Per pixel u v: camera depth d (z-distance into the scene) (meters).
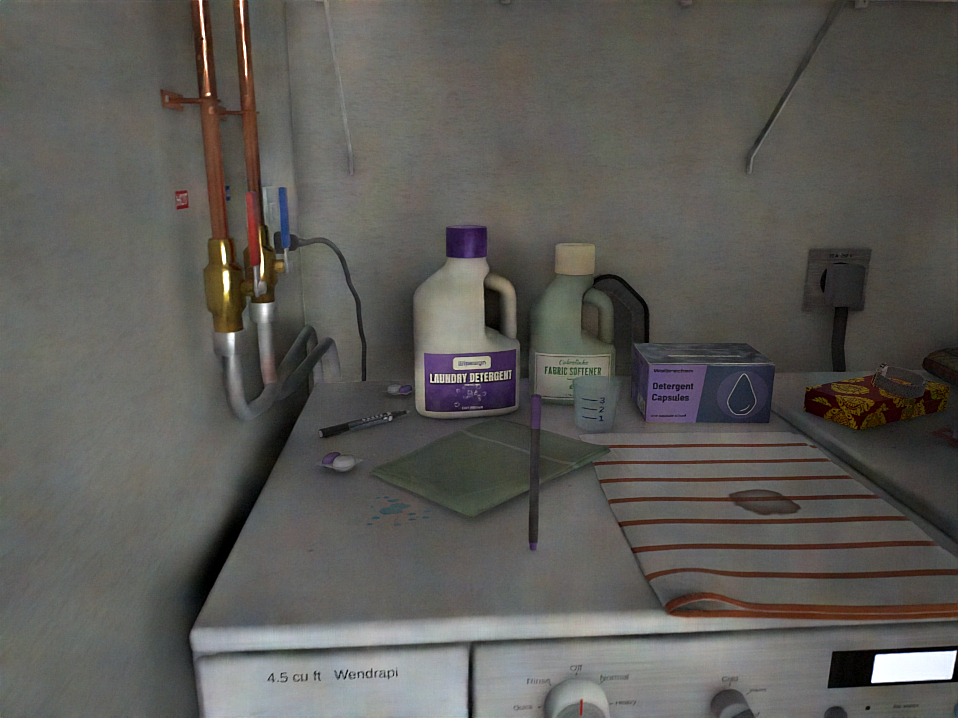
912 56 1.260
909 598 0.594
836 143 1.289
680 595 0.583
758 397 0.998
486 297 1.317
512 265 1.305
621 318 1.344
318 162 1.239
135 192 0.557
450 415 1.020
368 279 1.295
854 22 1.240
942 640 0.603
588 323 1.342
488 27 1.203
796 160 1.292
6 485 0.382
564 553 0.670
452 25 1.199
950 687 0.616
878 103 1.277
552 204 1.283
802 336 1.376
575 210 1.288
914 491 0.797
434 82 1.219
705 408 1.004
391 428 0.989
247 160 0.792
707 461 0.871
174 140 0.646
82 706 0.459
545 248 1.302
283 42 1.153
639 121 1.257
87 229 0.478
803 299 1.358
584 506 0.762
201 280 0.715
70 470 0.450
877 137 1.291
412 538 0.697
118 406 0.520
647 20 1.217
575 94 1.239
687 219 1.306
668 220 1.304
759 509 0.750
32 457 0.407
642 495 0.781
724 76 1.248
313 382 1.335
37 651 0.409
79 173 0.468
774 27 1.233
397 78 1.214
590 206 1.288
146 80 0.584
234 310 0.676
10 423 0.386
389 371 1.340
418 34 1.199
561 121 1.249
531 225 1.290
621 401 1.100
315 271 1.285
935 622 0.608
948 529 0.738
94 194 0.489
